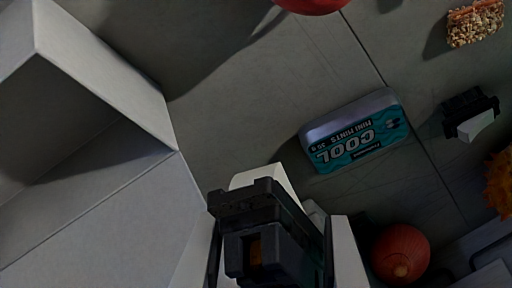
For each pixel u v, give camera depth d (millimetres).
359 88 584
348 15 514
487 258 840
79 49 424
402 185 726
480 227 863
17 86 470
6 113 486
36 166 538
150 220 480
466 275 844
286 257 220
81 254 499
